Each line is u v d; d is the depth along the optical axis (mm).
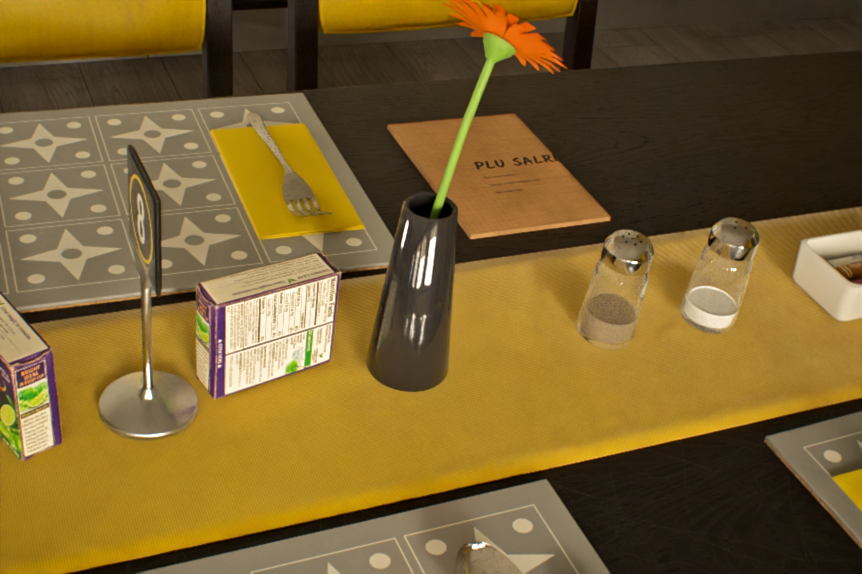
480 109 1095
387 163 993
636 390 786
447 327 743
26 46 1302
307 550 636
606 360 809
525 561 648
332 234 887
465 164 1000
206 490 667
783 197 1031
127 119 991
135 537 632
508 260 894
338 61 2867
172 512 650
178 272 825
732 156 1082
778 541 690
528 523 672
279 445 703
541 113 1104
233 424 713
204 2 1360
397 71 2862
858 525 702
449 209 713
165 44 1360
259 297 702
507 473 708
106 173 918
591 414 761
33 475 659
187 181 923
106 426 698
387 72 2851
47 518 635
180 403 712
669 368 810
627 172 1032
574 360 805
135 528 637
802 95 1213
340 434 718
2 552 613
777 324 870
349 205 918
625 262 778
